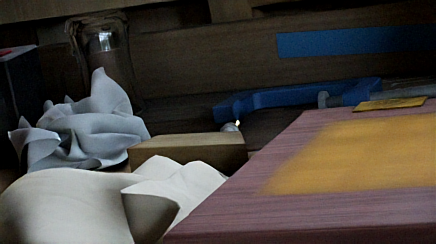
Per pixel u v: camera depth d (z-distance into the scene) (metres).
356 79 0.994
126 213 0.644
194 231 0.590
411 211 0.556
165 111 1.098
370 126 0.735
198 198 0.709
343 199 0.595
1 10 1.232
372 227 0.547
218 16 1.142
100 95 0.968
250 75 1.121
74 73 1.206
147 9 1.229
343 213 0.573
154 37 1.154
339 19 1.066
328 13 1.069
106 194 0.706
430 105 0.762
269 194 0.630
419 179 0.603
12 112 1.005
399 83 1.021
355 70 1.074
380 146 0.682
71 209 0.695
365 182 0.616
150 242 0.649
